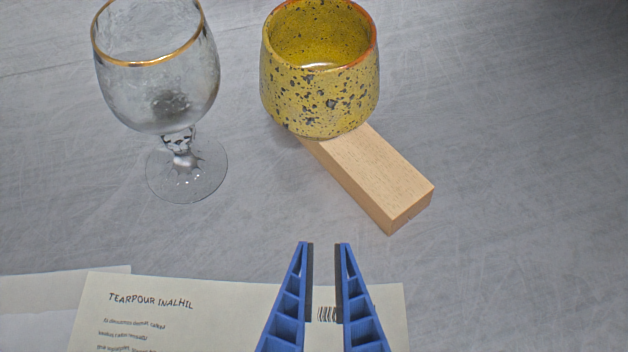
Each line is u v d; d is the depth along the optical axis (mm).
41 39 501
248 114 462
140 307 350
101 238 391
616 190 377
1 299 361
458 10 531
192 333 336
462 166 407
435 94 459
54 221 403
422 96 459
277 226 386
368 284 350
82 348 333
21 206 415
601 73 457
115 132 460
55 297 359
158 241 386
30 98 497
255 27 540
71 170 436
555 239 357
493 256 354
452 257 357
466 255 357
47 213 409
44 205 414
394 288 335
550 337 313
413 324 329
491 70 472
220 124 457
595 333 311
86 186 424
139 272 370
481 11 527
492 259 353
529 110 437
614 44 479
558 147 409
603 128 417
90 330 341
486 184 394
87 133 462
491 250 357
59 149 452
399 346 316
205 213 399
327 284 353
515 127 427
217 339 332
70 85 504
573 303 325
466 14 526
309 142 421
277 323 151
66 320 347
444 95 457
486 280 343
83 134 462
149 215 401
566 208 373
